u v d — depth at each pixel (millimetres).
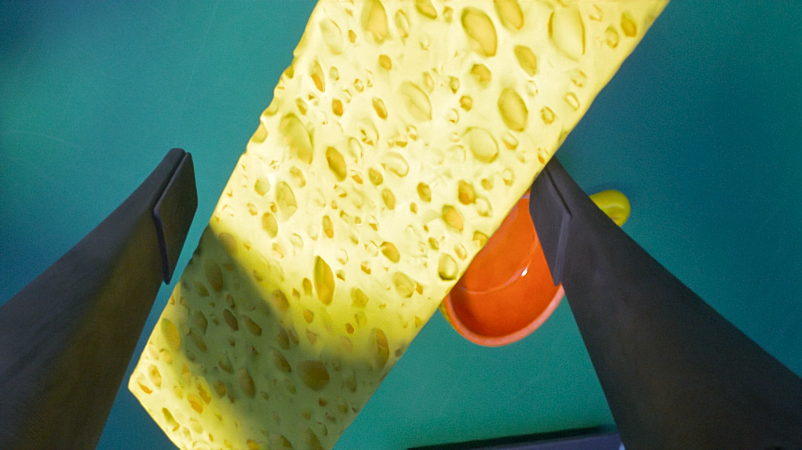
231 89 458
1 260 456
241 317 111
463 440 684
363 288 101
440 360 627
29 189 442
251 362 113
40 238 459
